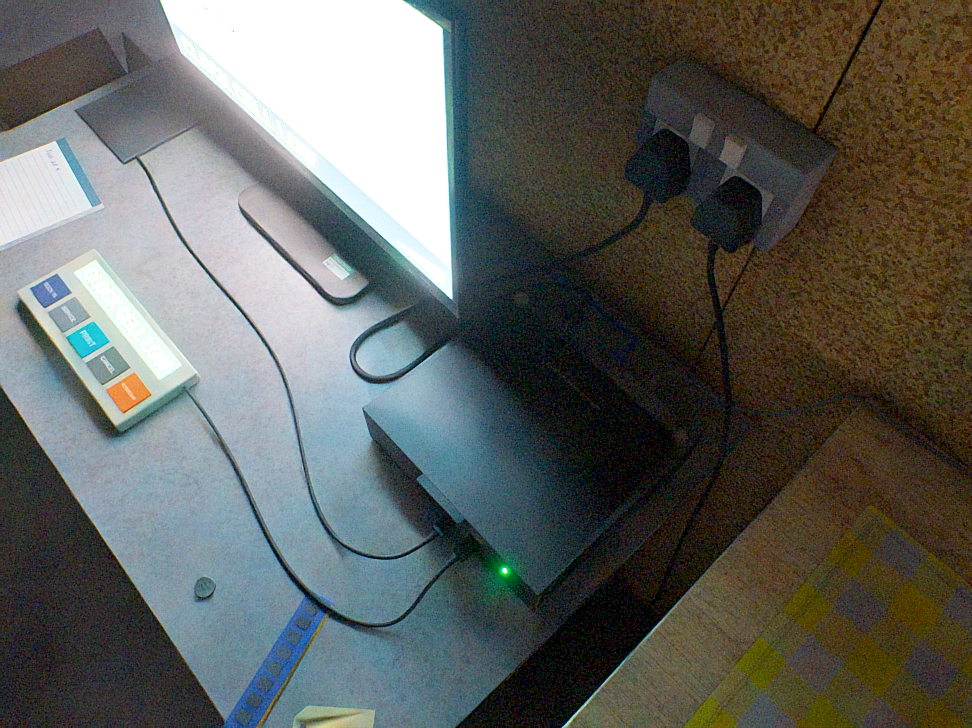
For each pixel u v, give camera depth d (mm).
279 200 938
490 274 899
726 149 553
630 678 522
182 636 673
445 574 707
